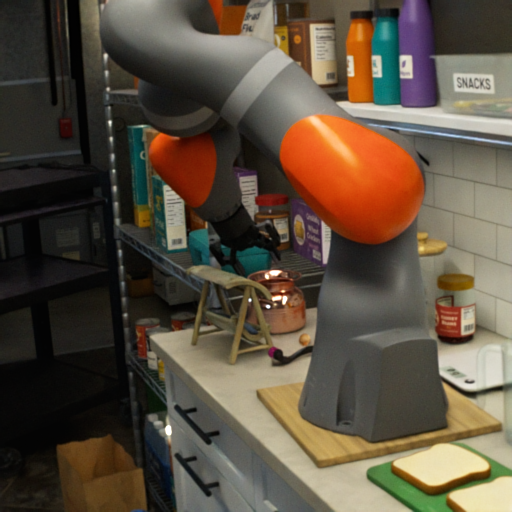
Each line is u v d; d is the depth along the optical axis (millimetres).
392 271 1379
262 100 1319
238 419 1475
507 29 1668
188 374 1698
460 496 1128
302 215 2233
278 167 1342
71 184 3349
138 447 2962
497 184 1756
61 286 3367
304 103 1305
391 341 1306
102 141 5829
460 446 1301
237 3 2875
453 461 1227
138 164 2700
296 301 1901
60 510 3031
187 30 1329
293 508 1388
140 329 2797
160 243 2432
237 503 1617
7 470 3285
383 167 1261
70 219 5825
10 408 3450
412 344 1304
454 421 1379
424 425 1339
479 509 1091
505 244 1758
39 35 5635
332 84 2072
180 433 1907
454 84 1502
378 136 1298
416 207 1302
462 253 1902
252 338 1754
